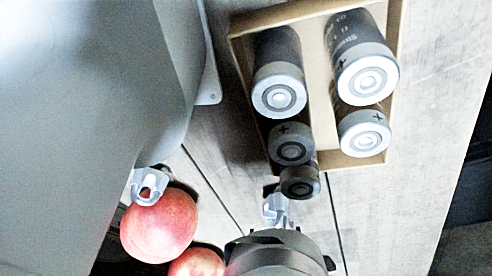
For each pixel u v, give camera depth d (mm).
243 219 407
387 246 439
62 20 133
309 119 211
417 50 212
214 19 204
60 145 109
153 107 164
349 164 271
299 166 232
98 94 131
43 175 100
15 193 92
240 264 178
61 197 102
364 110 189
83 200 110
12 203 90
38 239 92
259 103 175
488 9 189
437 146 281
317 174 234
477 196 962
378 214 376
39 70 121
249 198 367
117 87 142
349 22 175
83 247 109
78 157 113
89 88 129
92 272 474
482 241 2040
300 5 182
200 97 249
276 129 202
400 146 284
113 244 392
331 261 477
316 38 207
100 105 130
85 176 113
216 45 219
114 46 140
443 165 300
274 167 285
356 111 190
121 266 537
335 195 351
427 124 261
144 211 311
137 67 148
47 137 107
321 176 326
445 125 261
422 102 244
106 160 125
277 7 189
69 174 107
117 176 133
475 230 1937
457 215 1052
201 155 312
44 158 103
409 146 283
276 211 326
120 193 140
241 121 273
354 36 164
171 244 314
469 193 953
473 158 857
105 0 125
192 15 180
